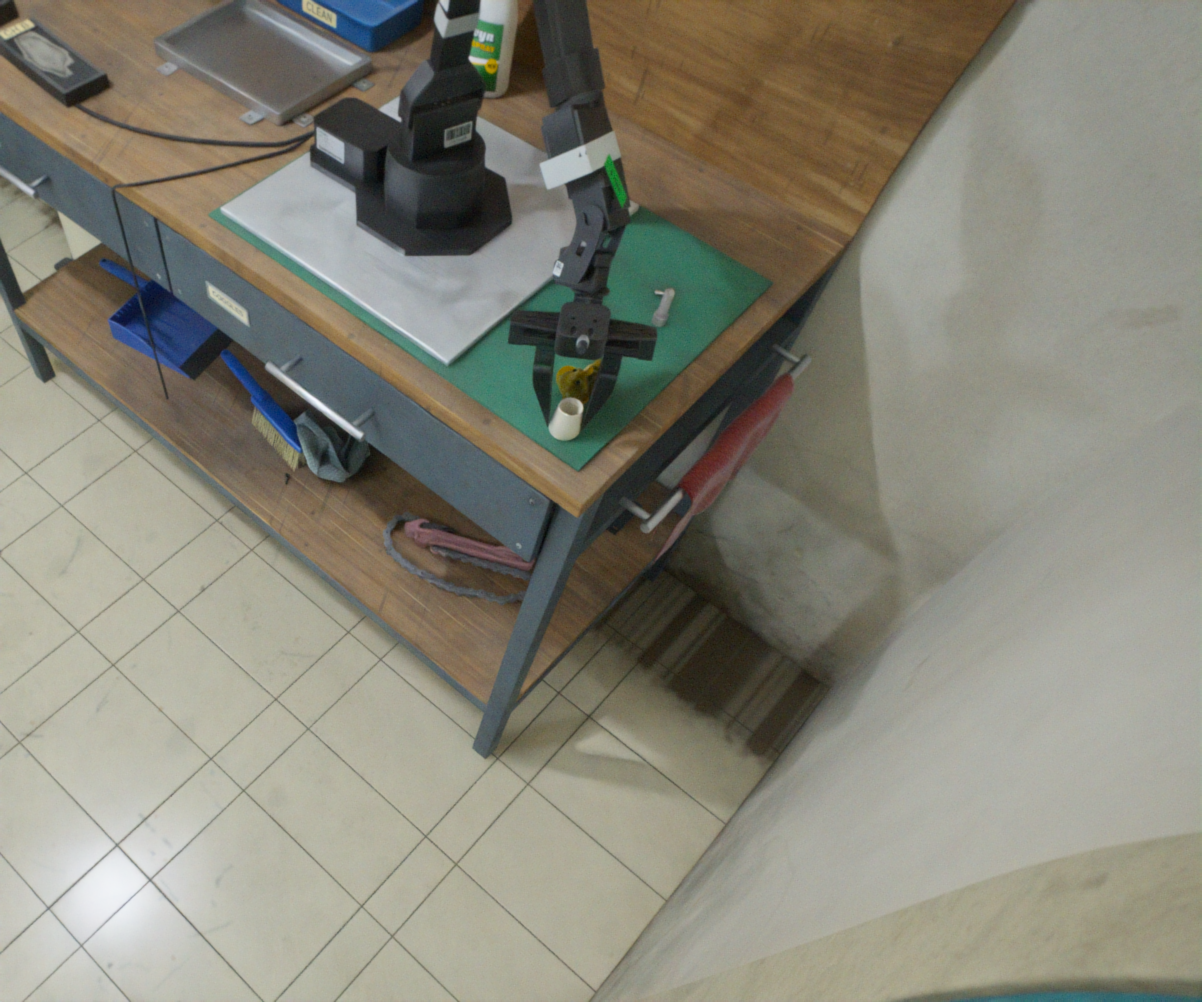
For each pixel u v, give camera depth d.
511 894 1.587
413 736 1.721
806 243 1.126
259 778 1.682
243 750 1.707
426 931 1.558
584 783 1.680
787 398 1.159
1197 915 0.249
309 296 1.073
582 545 1.074
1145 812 0.430
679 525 1.128
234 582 1.877
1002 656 0.811
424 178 1.036
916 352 1.185
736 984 0.558
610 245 0.857
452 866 1.608
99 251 2.001
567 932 1.558
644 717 1.741
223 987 1.516
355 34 1.300
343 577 1.619
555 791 1.673
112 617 1.837
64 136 1.217
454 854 1.618
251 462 1.735
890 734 0.995
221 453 1.744
